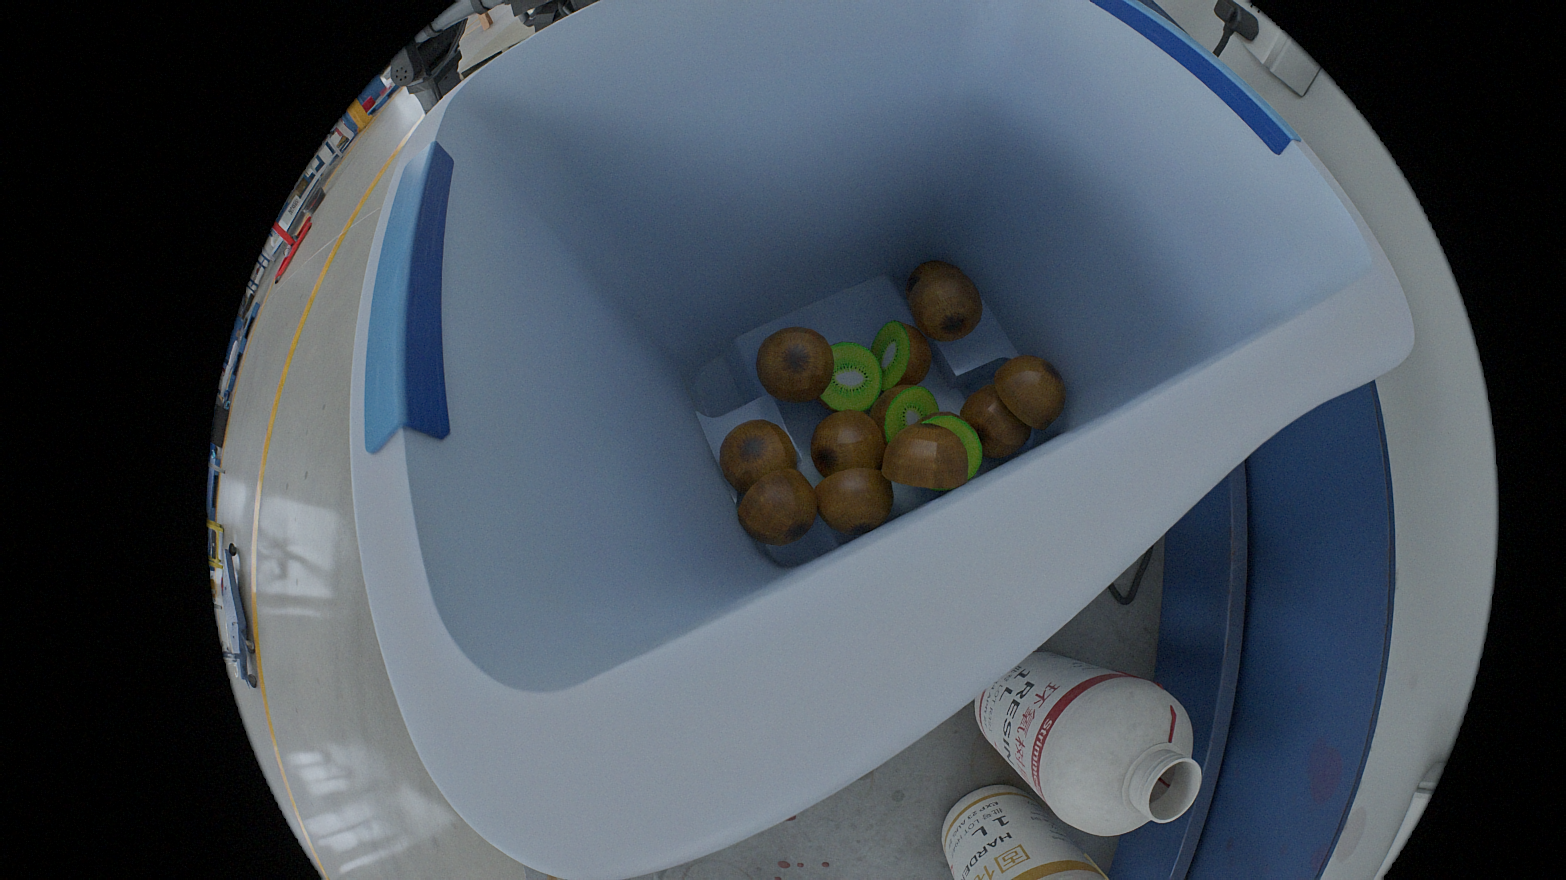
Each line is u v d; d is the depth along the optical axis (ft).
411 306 0.233
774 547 1.304
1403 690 0.396
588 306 0.690
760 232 0.987
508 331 0.399
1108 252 0.755
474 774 0.185
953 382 1.269
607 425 0.589
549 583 0.327
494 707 0.192
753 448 1.080
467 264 0.338
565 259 0.648
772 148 0.768
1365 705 0.501
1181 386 0.216
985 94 0.748
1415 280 0.331
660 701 0.194
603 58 0.420
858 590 0.202
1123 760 0.613
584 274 0.727
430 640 0.196
